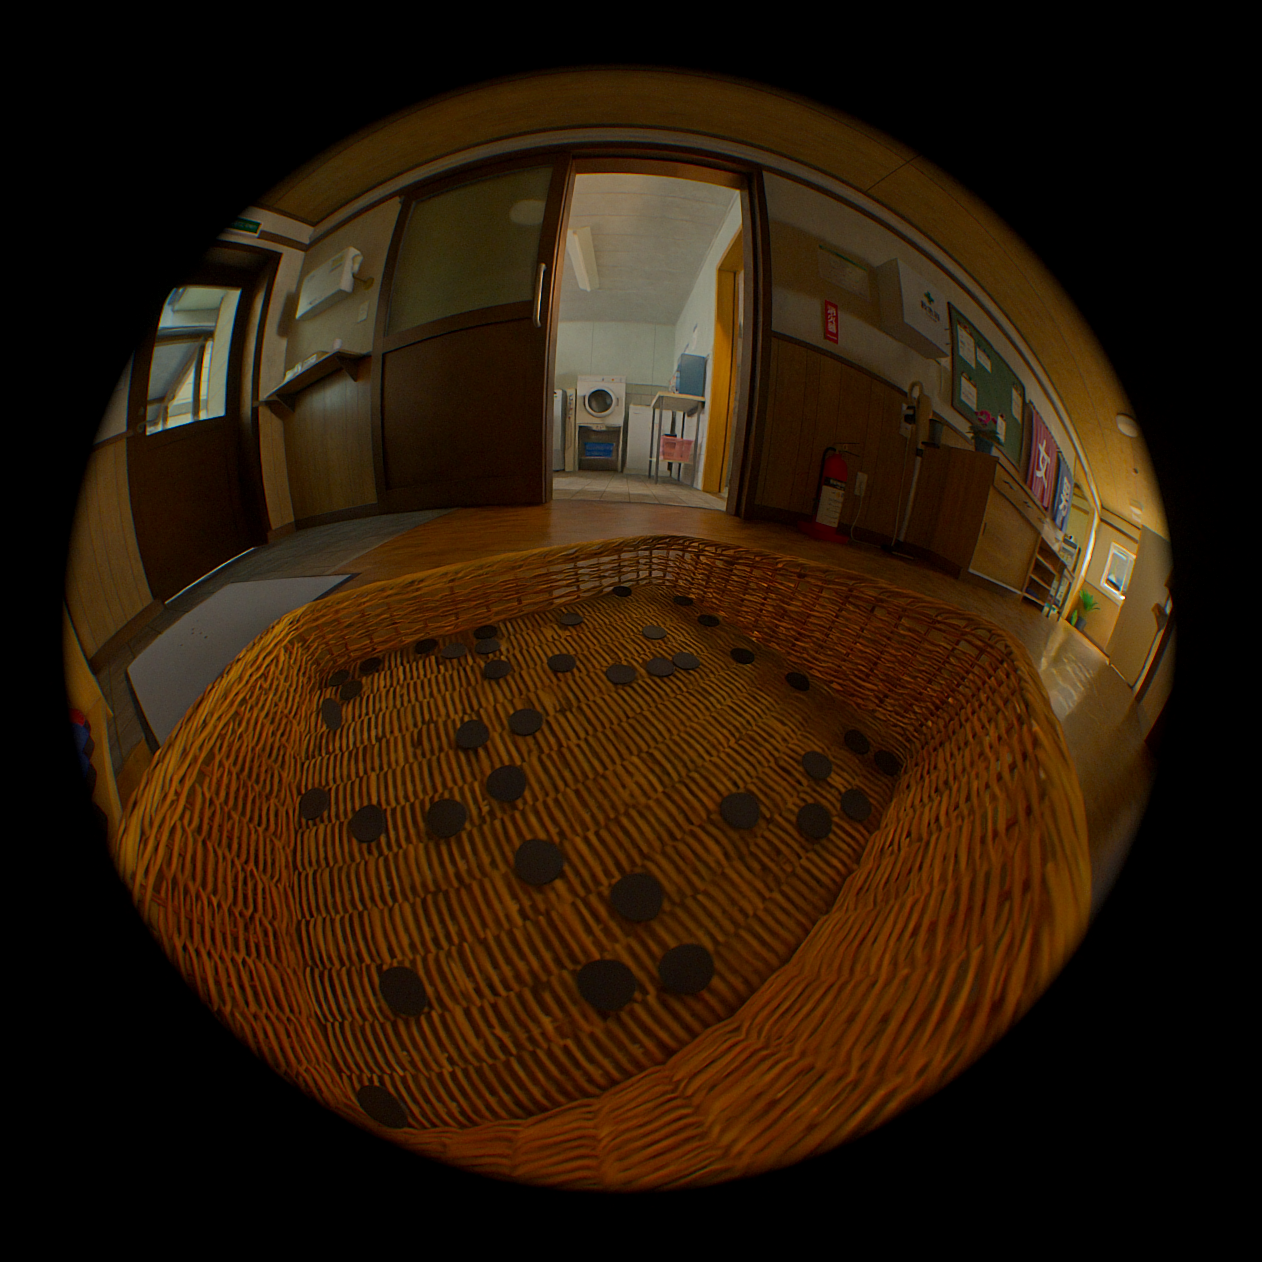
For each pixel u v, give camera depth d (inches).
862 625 10.11
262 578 22.27
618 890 5.22
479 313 31.03
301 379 27.83
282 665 7.25
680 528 38.11
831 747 8.82
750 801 7.17
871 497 47.37
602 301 99.13
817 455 44.72
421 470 45.56
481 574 14.04
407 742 8.13
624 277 76.54
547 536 31.53
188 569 20.65
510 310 31.40
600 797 7.49
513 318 32.30
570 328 125.05
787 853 5.86
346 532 39.04
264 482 35.75
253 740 4.35
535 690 11.06
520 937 4.16
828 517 44.02
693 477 96.30
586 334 127.49
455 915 4.27
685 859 5.99
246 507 34.96
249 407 23.11
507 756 8.38
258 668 5.83
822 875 5.14
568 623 14.71
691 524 41.10
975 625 5.94
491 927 4.24
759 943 4.10
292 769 5.61
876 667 9.75
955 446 36.81
